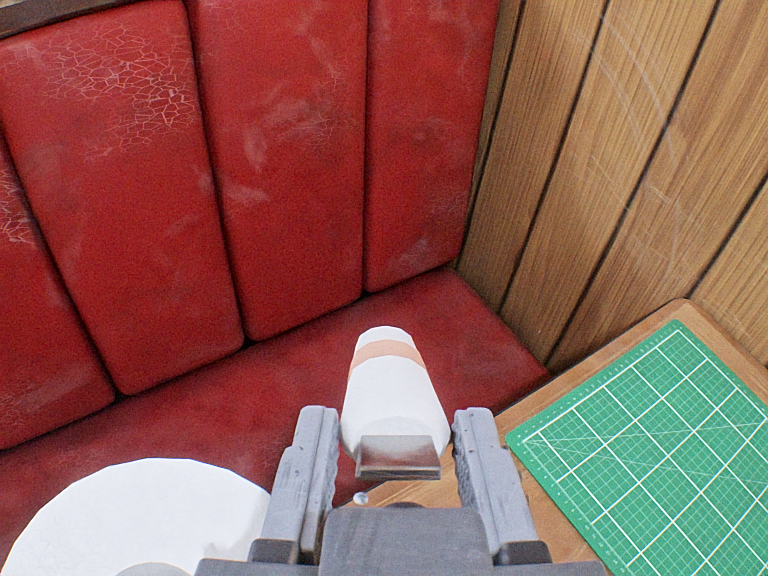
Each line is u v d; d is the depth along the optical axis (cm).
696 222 62.1
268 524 11.1
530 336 100.2
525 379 91.2
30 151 49.0
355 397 17.0
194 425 79.3
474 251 106.0
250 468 75.9
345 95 68.0
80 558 15.0
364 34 64.2
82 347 68.3
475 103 82.0
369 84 70.9
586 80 68.5
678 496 46.8
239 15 53.5
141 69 51.1
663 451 50.1
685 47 54.3
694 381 56.3
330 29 60.7
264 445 78.6
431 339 95.0
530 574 9.0
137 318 70.5
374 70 69.2
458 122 82.5
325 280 87.9
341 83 66.5
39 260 57.2
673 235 65.8
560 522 45.0
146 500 16.7
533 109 78.9
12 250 53.9
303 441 14.0
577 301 86.1
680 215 63.8
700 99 55.4
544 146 79.9
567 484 47.2
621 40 61.2
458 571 7.1
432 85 75.0
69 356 67.2
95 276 62.8
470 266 109.1
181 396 82.5
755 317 58.8
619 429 51.5
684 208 62.9
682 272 66.5
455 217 97.1
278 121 64.8
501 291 103.1
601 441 50.5
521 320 100.9
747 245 56.8
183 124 57.9
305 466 12.9
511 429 51.1
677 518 45.2
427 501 45.6
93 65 47.8
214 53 55.0
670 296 69.5
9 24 40.5
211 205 67.3
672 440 51.0
